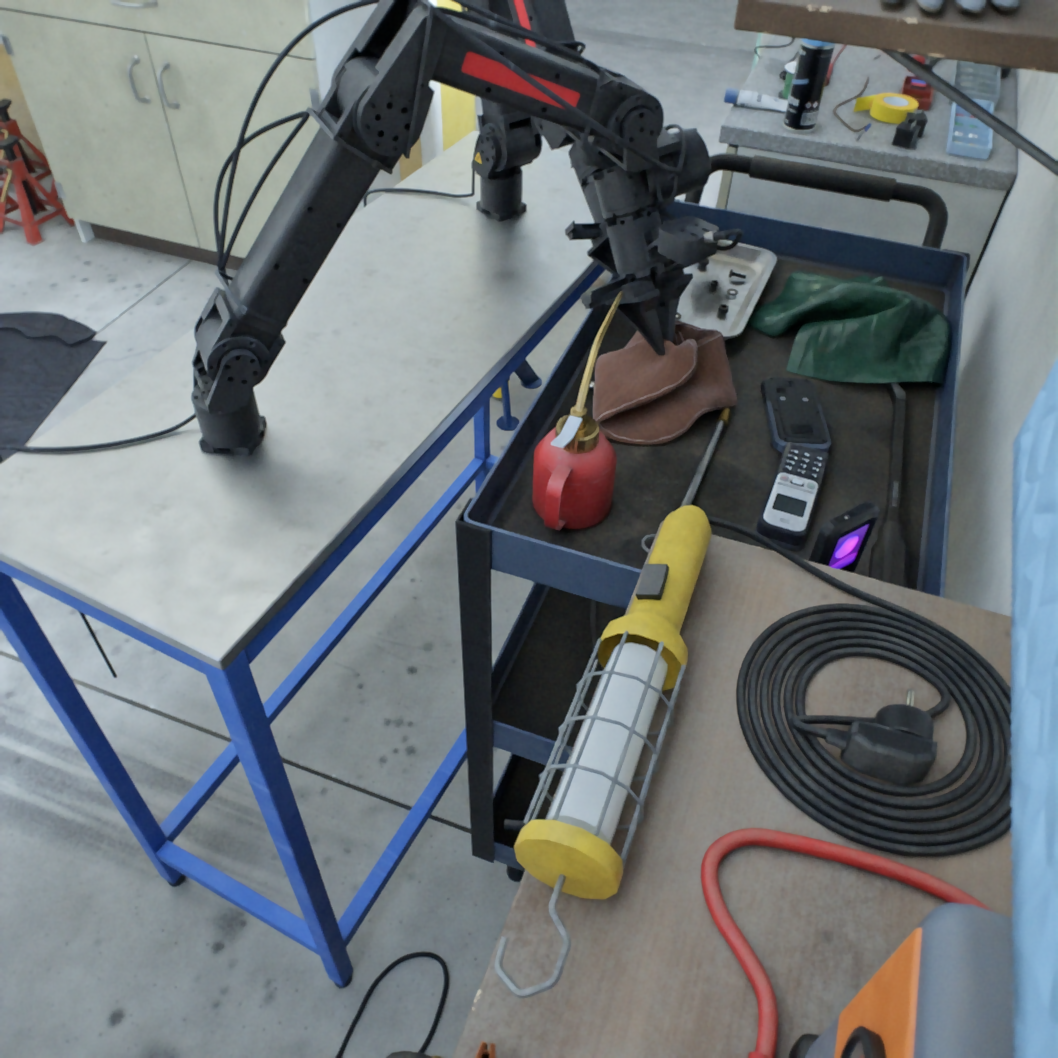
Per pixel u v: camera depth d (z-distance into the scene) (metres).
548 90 0.709
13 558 0.808
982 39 0.549
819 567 0.705
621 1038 0.469
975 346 1.269
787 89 1.488
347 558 1.940
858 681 0.630
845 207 1.441
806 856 0.540
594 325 1.122
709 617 0.668
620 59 4.156
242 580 0.795
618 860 0.489
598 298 0.934
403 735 1.638
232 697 0.774
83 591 0.782
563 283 1.158
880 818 0.552
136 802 1.253
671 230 0.881
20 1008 1.308
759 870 0.533
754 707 0.606
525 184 1.357
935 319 1.121
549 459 0.859
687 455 0.985
